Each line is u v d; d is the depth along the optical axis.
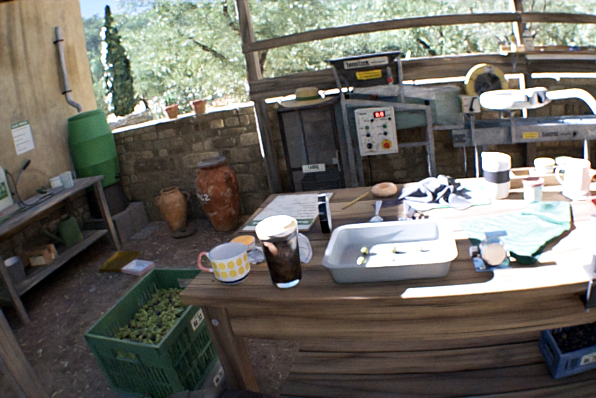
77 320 2.458
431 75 2.932
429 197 1.161
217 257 0.961
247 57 3.261
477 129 2.605
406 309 0.811
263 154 3.541
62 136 3.666
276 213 1.308
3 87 2.860
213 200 3.466
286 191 3.772
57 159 3.596
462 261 0.832
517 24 2.609
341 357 1.494
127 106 23.041
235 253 0.976
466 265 0.813
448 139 3.226
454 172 3.299
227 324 0.933
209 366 1.431
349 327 0.862
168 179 4.062
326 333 0.883
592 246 0.688
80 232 3.415
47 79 3.414
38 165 3.337
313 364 1.482
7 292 2.351
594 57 2.321
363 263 0.809
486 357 1.305
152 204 4.211
